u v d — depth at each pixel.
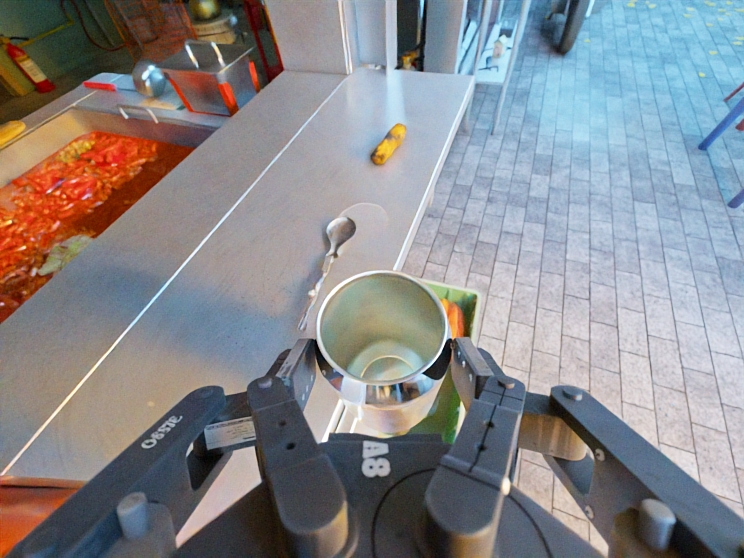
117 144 0.740
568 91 2.282
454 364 0.147
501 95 1.849
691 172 1.703
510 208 1.663
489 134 2.059
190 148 0.770
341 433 0.087
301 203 0.429
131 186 0.701
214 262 0.380
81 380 0.307
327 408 0.273
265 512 0.064
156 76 0.777
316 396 0.279
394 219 0.396
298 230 0.399
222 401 0.103
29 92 3.126
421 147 0.479
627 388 1.114
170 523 0.070
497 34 2.191
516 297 1.358
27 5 2.970
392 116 0.537
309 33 0.606
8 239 0.621
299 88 0.627
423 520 0.060
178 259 0.388
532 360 1.198
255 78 0.738
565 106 2.173
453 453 0.070
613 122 2.021
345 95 0.594
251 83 0.730
